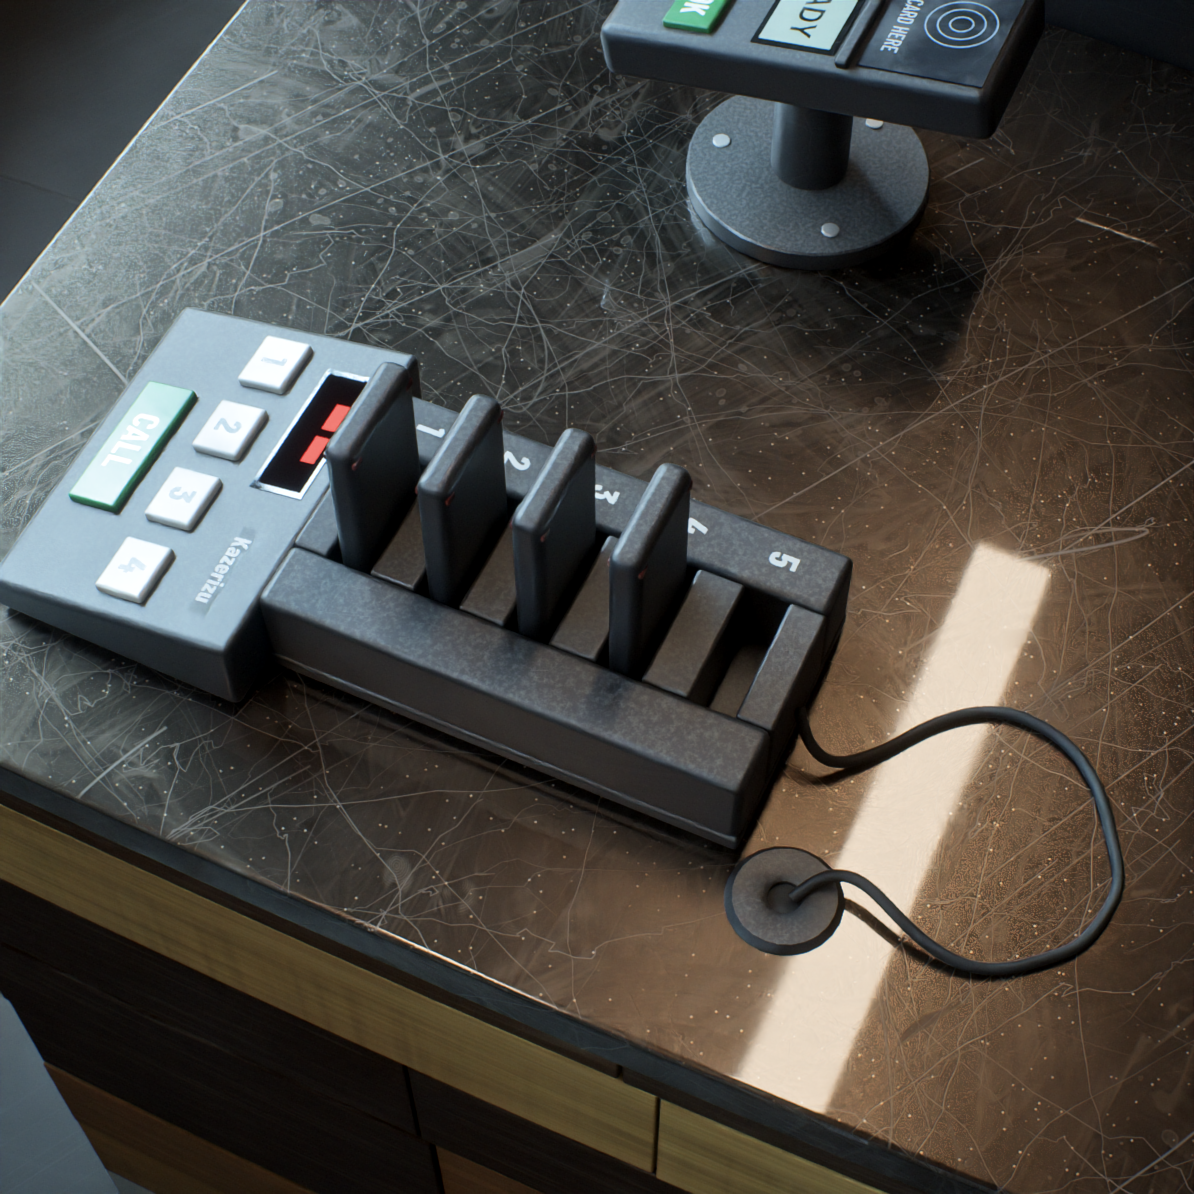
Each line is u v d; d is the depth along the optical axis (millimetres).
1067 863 886
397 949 875
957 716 919
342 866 888
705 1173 955
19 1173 1595
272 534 925
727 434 1006
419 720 918
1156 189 1091
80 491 956
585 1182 1041
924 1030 847
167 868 950
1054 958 858
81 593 924
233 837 895
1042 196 1088
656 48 1004
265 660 932
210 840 895
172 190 1094
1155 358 1030
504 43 1150
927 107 959
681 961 864
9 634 950
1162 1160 816
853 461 997
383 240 1073
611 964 864
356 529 890
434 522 858
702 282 1056
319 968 965
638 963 864
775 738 875
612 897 880
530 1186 1085
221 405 972
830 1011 852
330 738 921
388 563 907
